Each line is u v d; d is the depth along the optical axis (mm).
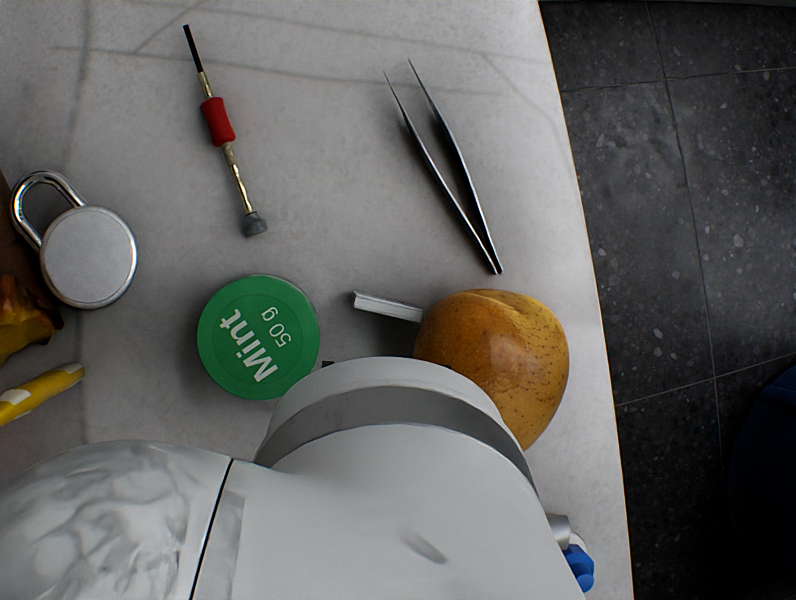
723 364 1413
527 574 123
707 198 1392
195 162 359
